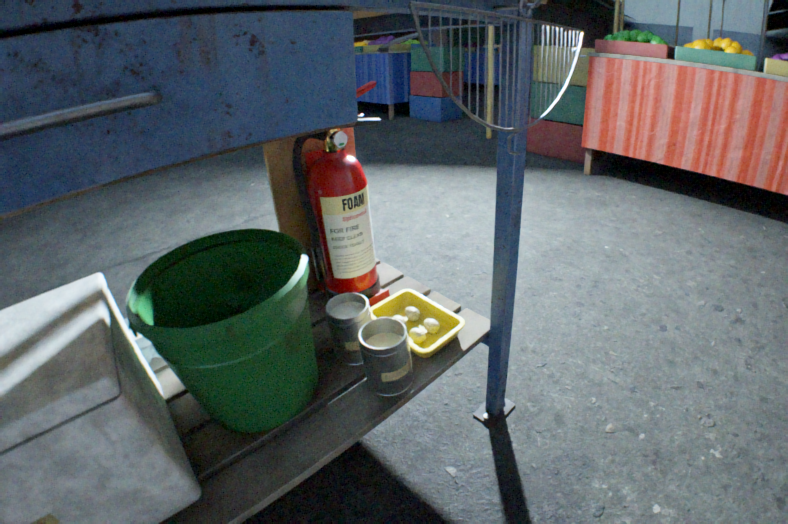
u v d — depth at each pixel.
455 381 0.815
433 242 1.441
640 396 0.752
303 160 0.654
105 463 0.224
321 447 0.414
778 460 0.537
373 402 0.492
